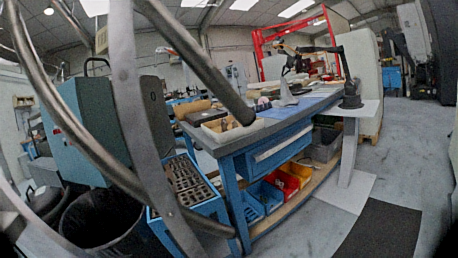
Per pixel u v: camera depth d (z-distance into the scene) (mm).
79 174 502
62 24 3080
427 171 417
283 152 692
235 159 680
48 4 1855
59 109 145
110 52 181
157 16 219
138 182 213
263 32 9880
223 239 797
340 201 802
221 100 290
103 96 644
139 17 5252
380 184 722
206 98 8191
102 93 638
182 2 5217
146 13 217
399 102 1986
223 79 278
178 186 626
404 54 1959
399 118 1462
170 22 228
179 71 7593
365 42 1159
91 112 538
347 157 891
